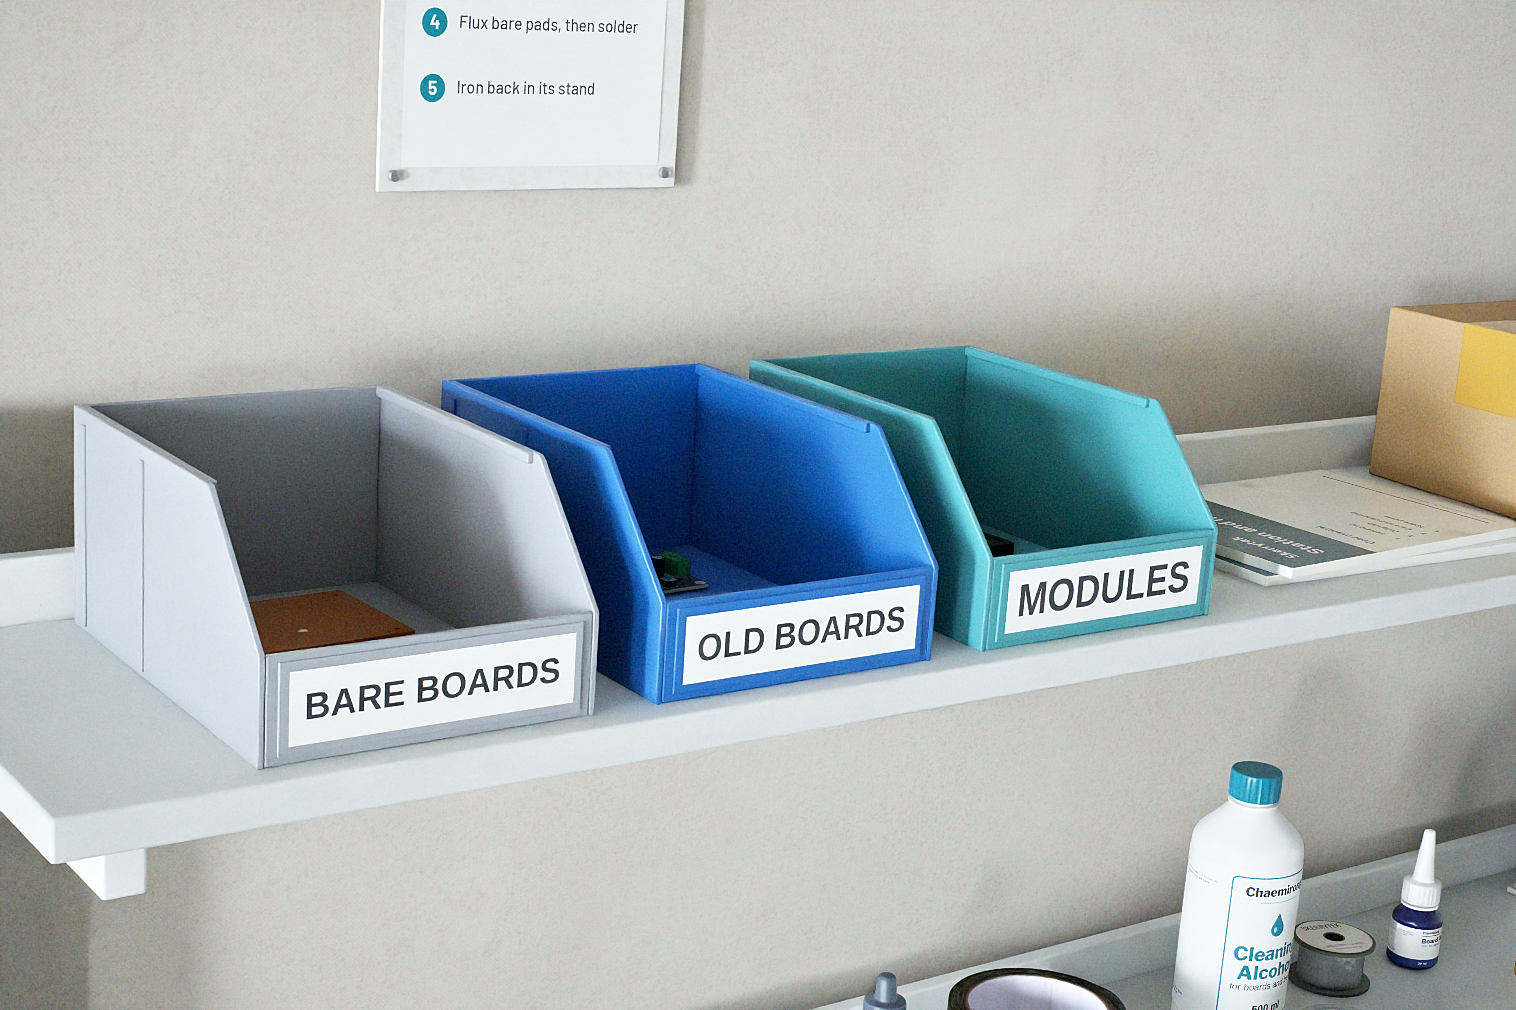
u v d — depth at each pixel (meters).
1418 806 1.764
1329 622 1.221
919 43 1.322
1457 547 1.332
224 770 0.896
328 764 0.909
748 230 1.285
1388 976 1.569
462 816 1.270
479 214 1.188
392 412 1.105
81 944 1.158
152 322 1.102
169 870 1.176
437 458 1.072
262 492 1.090
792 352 1.323
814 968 1.446
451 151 1.163
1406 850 1.768
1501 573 1.306
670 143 1.236
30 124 1.047
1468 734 1.778
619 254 1.241
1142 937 1.543
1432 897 1.572
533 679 0.959
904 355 1.291
